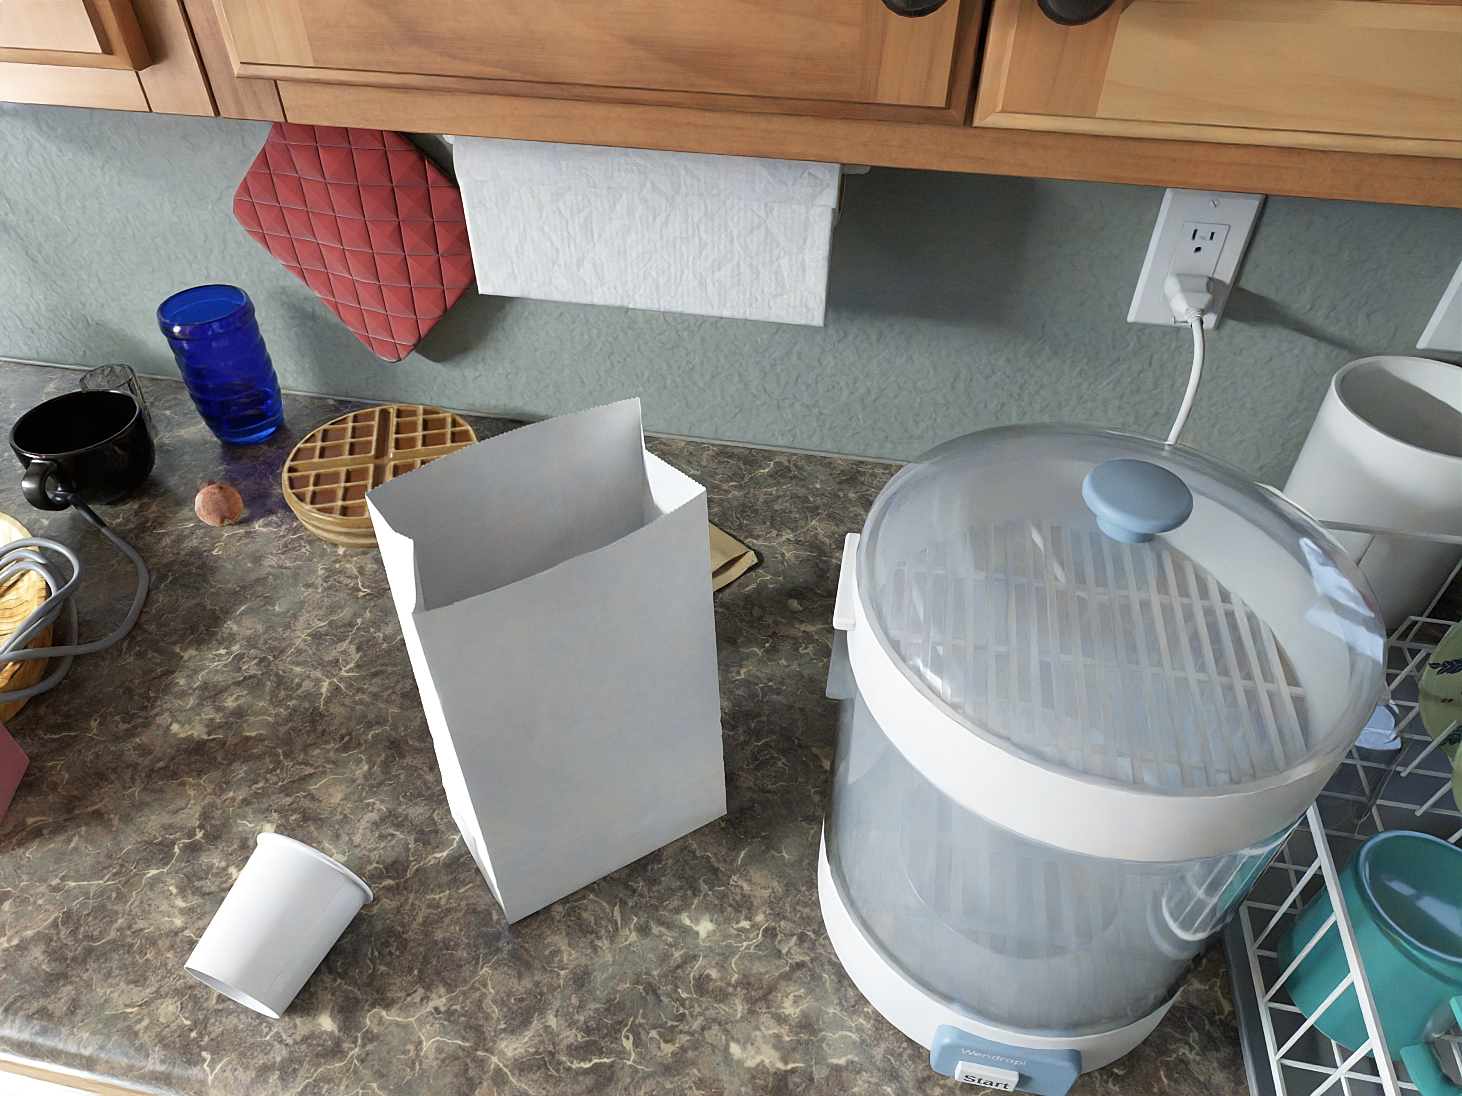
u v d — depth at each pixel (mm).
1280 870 629
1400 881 494
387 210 846
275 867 556
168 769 689
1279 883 623
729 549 852
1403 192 433
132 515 893
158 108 522
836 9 410
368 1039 555
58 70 518
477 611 430
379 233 859
